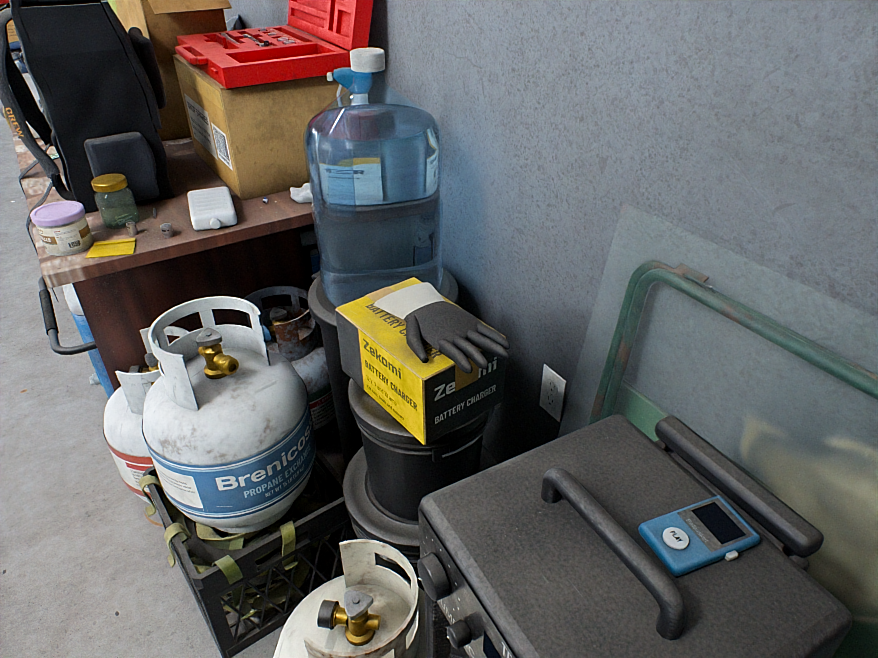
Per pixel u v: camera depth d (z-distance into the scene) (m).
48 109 1.302
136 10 1.621
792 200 0.776
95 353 1.734
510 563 0.614
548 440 1.434
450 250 1.553
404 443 1.034
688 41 0.831
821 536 0.607
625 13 0.902
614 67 0.948
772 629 0.559
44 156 1.361
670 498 0.678
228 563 1.212
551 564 0.613
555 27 1.026
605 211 1.056
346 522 1.376
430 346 0.990
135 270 1.574
